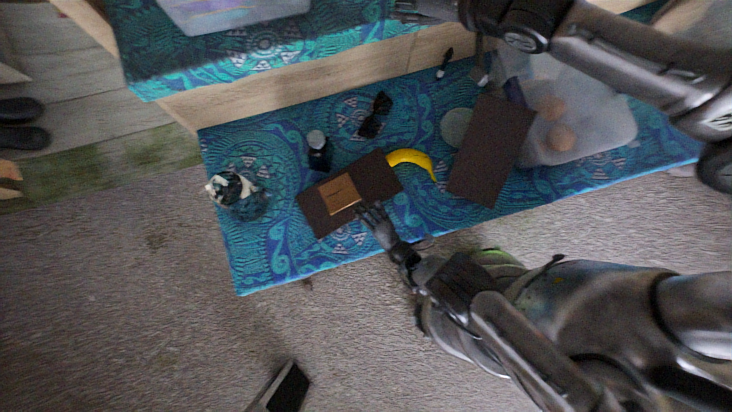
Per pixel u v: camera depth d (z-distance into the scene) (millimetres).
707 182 492
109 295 1845
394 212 1083
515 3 474
